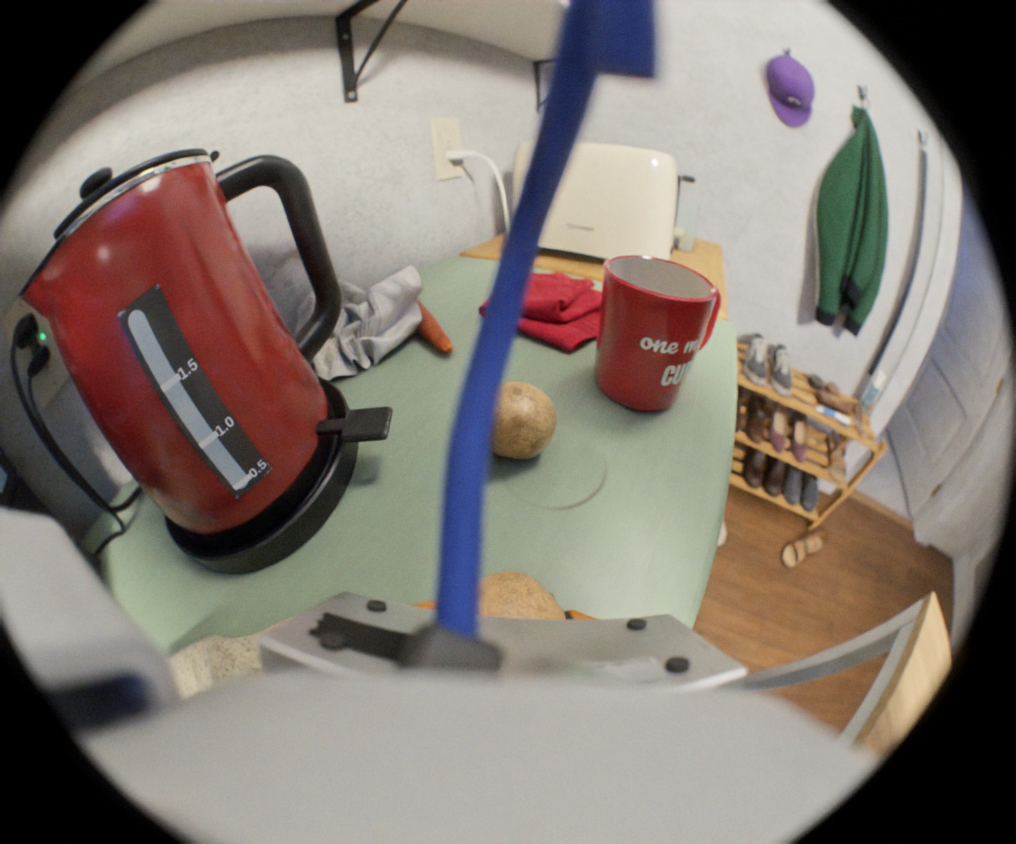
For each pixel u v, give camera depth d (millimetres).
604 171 358
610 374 229
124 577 129
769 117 433
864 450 735
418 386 273
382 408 195
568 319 308
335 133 286
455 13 222
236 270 122
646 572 148
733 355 281
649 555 155
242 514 143
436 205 482
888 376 559
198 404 111
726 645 669
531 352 297
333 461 192
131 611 110
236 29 90
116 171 97
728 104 494
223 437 124
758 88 383
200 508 126
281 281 330
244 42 113
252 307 136
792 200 564
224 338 118
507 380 270
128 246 62
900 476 825
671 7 313
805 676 171
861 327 540
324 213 336
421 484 202
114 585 120
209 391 114
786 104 353
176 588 136
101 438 177
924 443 632
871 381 596
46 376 97
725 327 322
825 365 768
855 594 573
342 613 74
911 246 272
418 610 87
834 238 478
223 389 121
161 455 103
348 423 187
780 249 692
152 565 144
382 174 374
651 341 189
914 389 791
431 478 205
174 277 87
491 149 519
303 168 281
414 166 409
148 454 99
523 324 312
